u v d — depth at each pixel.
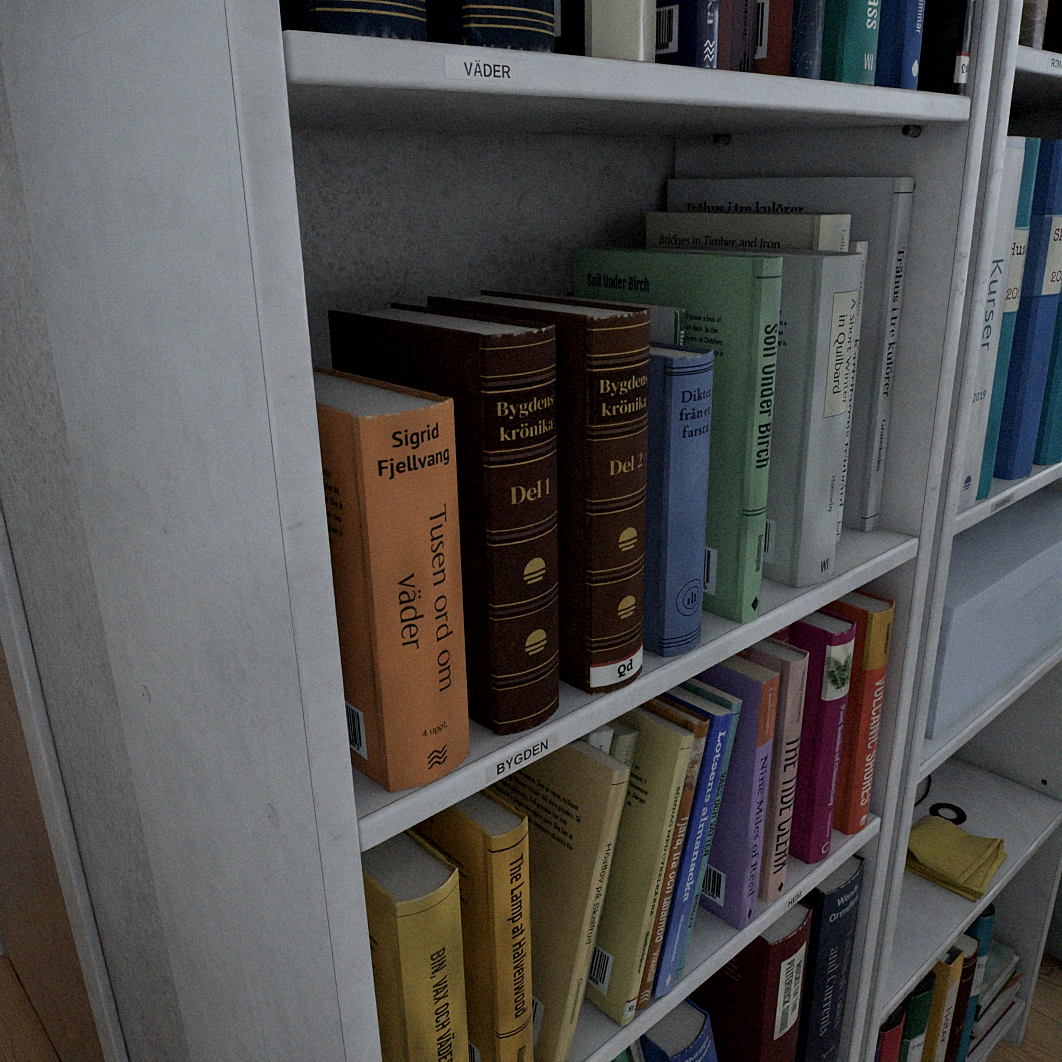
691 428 0.557
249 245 0.348
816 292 0.630
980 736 1.457
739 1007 0.864
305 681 0.408
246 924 0.554
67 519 0.650
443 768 0.486
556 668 0.538
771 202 0.796
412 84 0.376
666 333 0.588
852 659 0.814
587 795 0.608
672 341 0.586
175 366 0.428
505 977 0.565
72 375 0.547
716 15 0.483
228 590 0.445
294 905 0.484
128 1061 1.013
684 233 0.760
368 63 0.360
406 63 0.371
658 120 0.621
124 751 0.688
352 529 0.436
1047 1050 1.529
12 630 0.831
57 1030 1.465
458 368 0.468
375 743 0.474
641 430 0.525
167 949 0.744
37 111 0.486
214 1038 0.683
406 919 0.498
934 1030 1.218
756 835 0.733
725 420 0.615
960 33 0.657
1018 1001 1.503
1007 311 0.821
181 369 0.424
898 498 0.801
